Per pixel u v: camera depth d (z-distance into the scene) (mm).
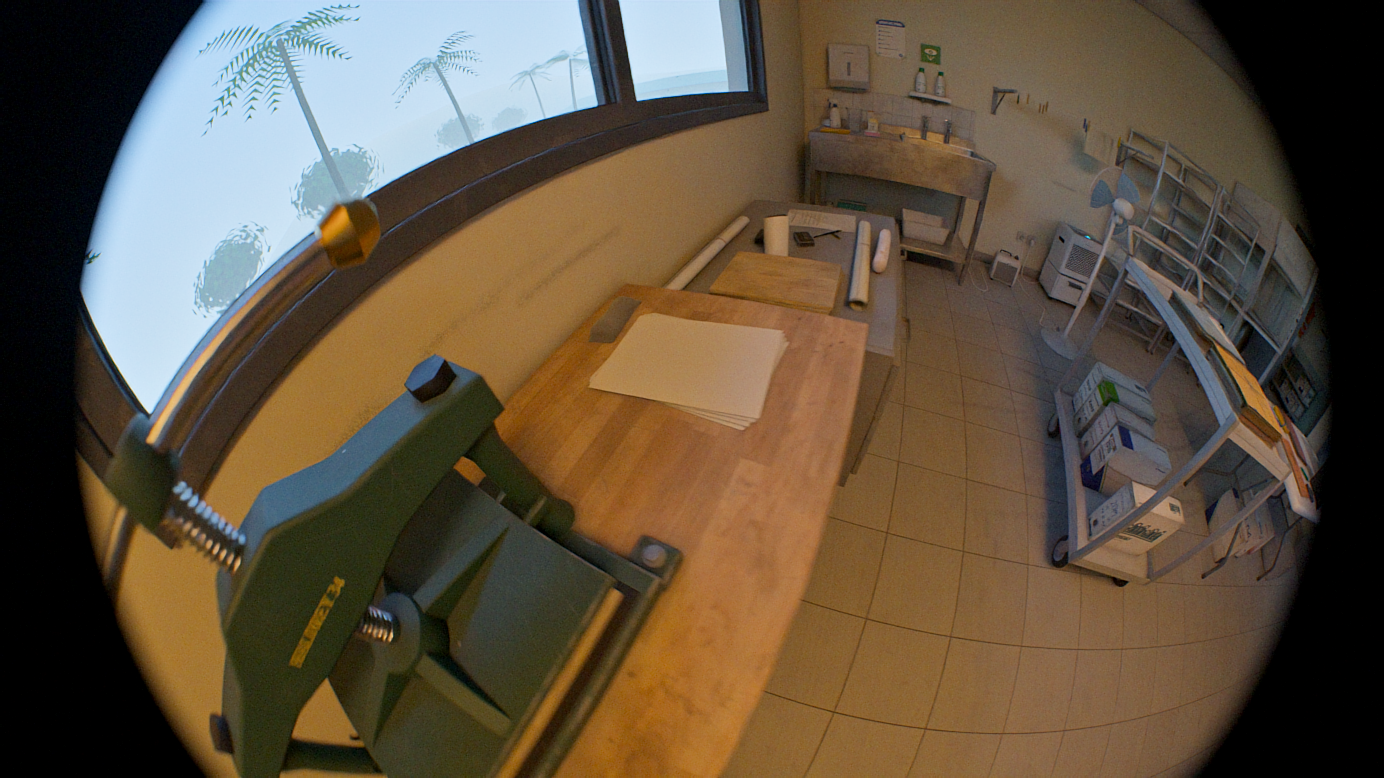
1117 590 568
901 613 834
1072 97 937
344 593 127
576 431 553
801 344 637
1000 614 728
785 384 573
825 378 572
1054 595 690
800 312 707
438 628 210
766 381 573
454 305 484
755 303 746
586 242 728
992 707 526
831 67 1695
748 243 1201
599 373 634
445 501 324
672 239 1048
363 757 99
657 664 308
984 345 1576
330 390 311
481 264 510
